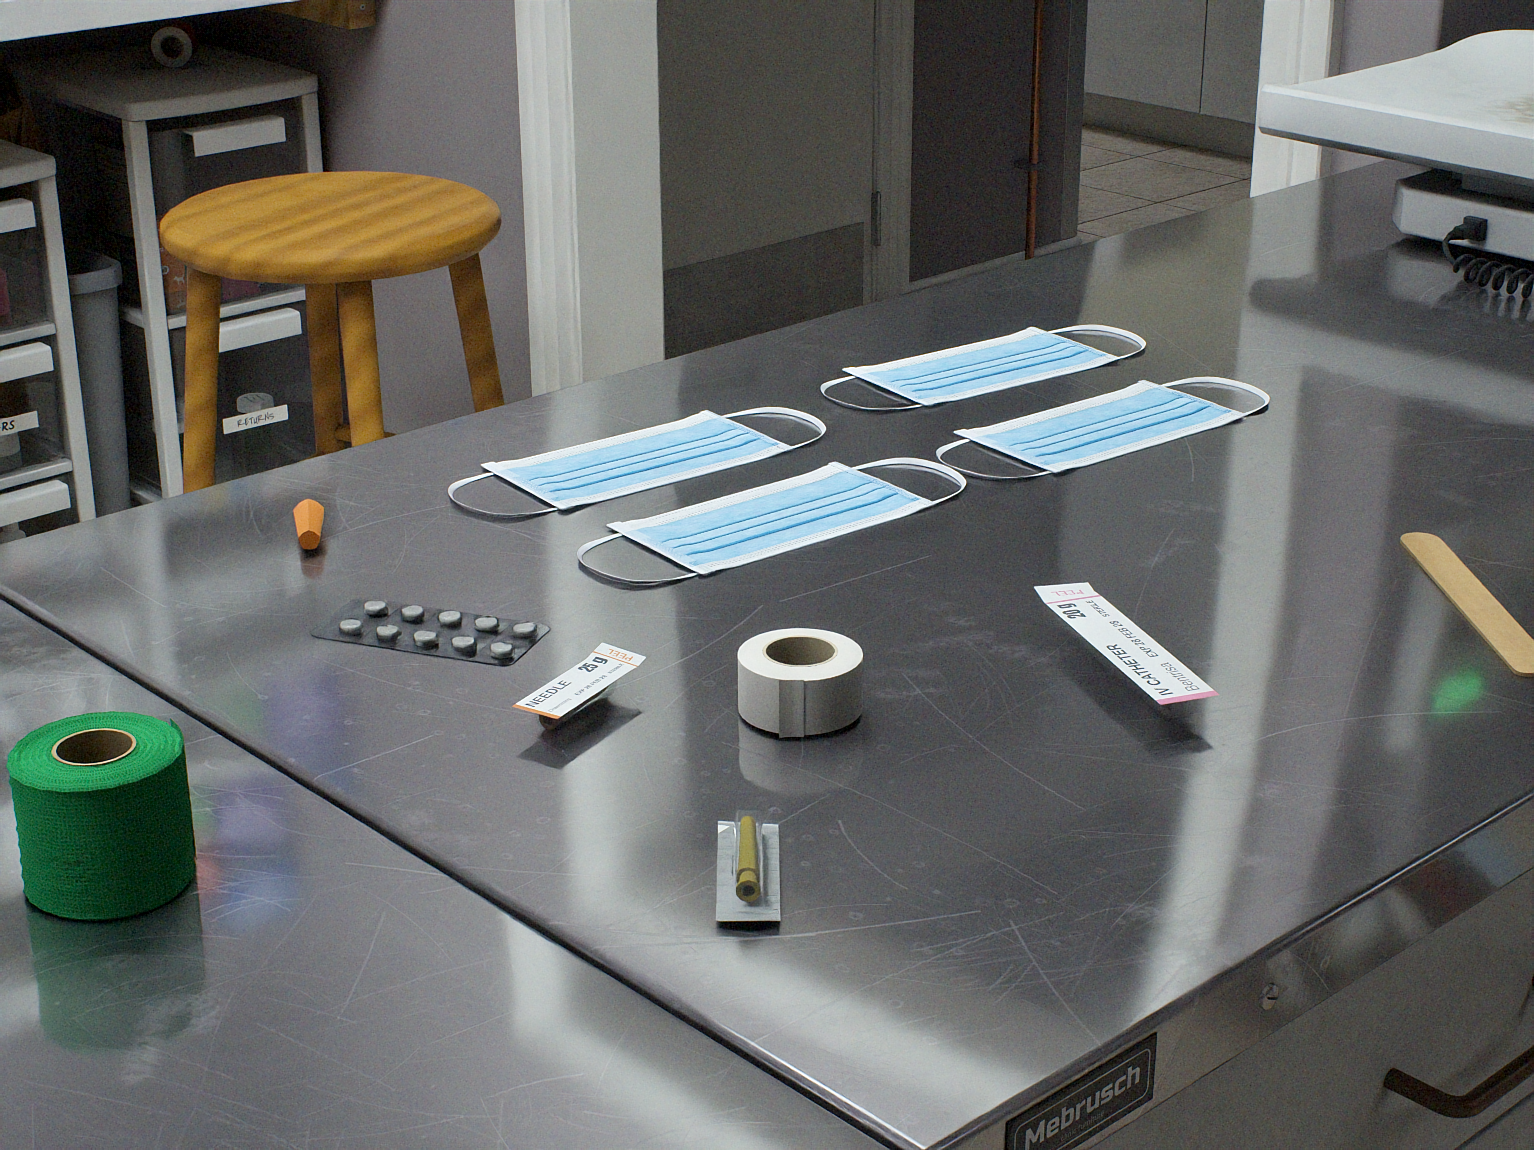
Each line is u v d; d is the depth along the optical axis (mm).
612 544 1102
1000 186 4394
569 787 886
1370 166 1765
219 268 2265
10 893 818
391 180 2491
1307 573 1068
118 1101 708
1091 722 933
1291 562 1079
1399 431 1238
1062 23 4383
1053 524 1122
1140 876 825
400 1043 735
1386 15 1853
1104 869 830
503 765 902
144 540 1108
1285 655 989
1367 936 823
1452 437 1230
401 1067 723
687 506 1145
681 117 3832
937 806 871
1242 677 970
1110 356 1348
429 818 865
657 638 1006
